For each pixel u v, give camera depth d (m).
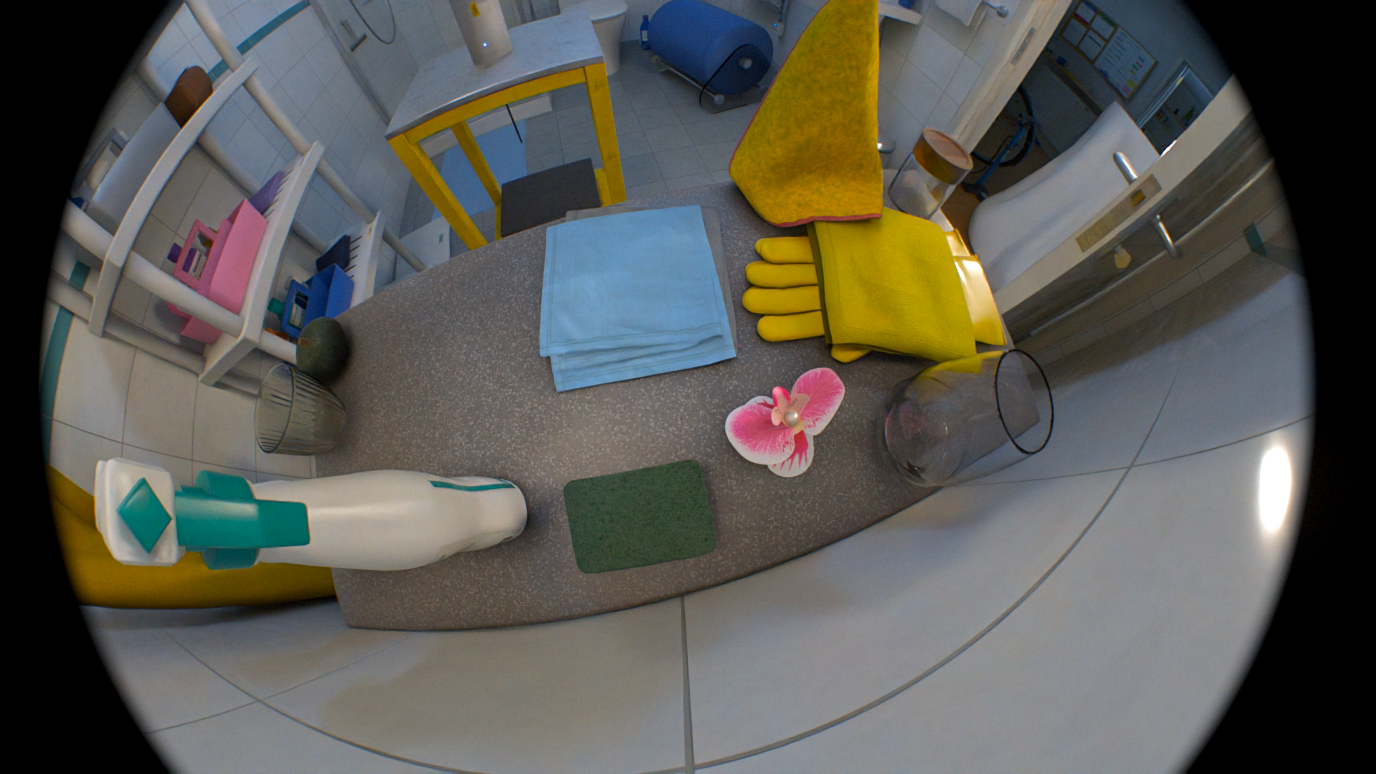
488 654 0.176
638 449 0.268
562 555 0.247
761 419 0.264
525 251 0.316
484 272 0.311
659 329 0.280
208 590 0.117
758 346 0.290
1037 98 1.470
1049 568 0.078
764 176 0.280
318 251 0.779
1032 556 0.093
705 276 0.284
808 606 0.160
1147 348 0.207
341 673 0.116
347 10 0.541
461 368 0.285
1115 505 0.073
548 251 0.303
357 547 0.099
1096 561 0.059
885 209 0.294
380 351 0.290
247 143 0.354
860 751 0.052
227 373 0.382
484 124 1.443
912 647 0.088
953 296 0.269
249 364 0.481
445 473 0.261
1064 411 0.252
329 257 0.752
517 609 0.234
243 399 0.450
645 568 0.245
